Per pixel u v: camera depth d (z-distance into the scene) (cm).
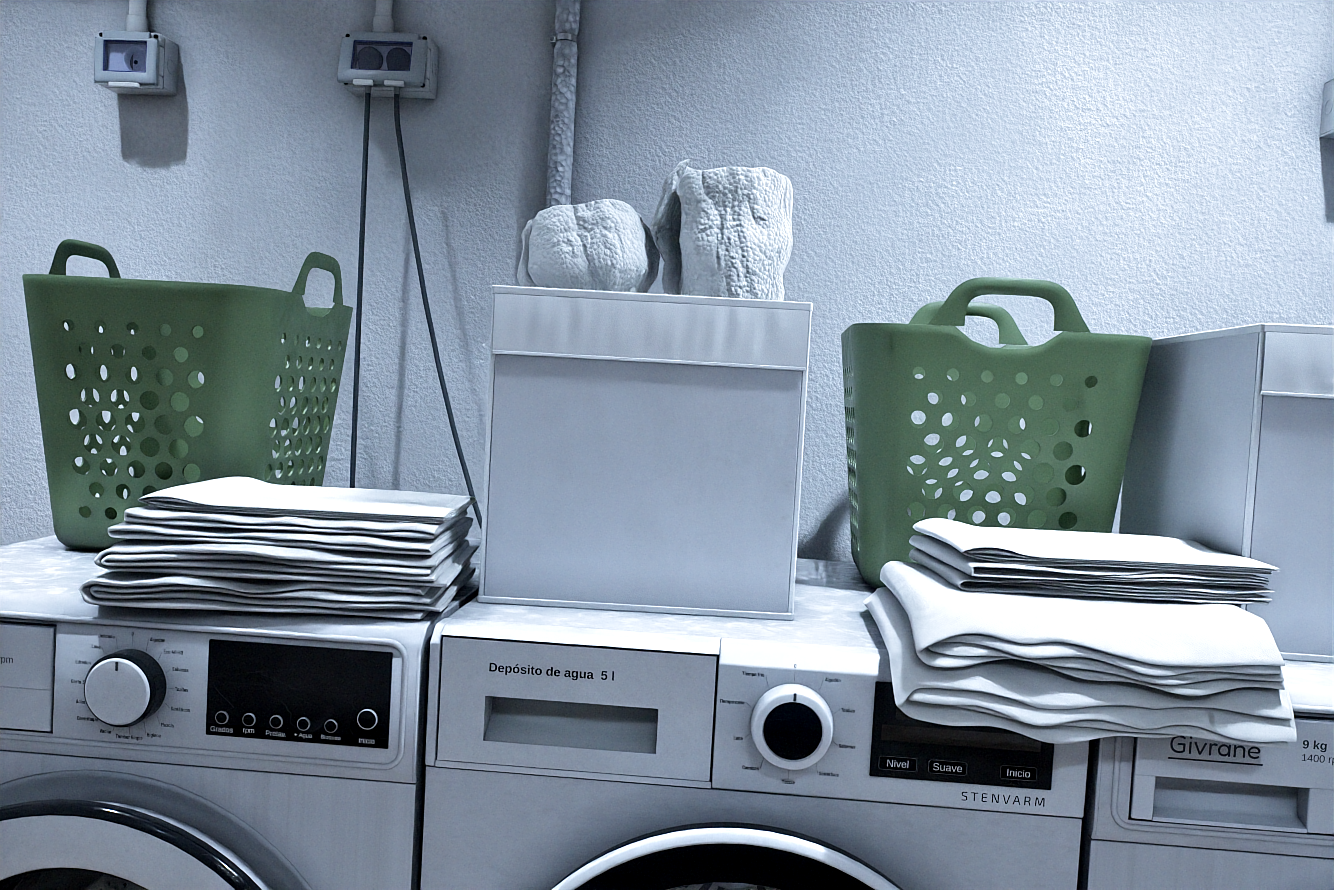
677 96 171.4
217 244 177.7
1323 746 95.7
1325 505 106.9
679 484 113.0
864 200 170.1
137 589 102.7
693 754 100.4
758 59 170.3
